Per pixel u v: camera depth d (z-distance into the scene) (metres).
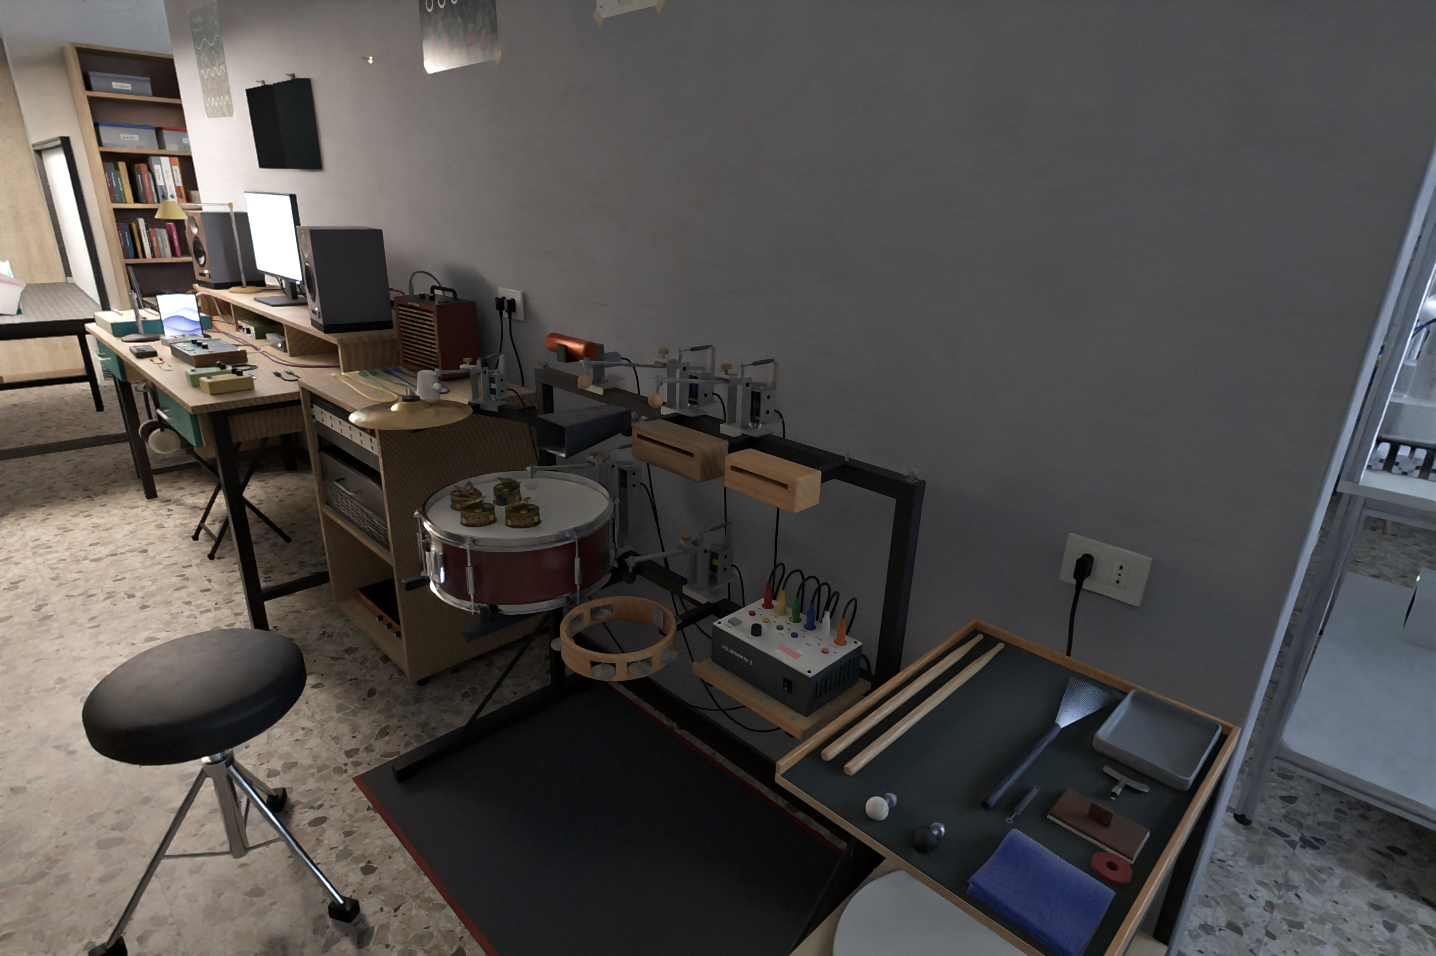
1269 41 0.876
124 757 1.198
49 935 1.397
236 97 3.313
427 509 1.510
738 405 1.604
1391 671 1.939
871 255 1.301
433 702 2.062
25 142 4.698
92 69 4.703
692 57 1.478
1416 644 2.060
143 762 1.200
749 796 1.769
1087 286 1.072
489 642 2.220
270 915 1.450
